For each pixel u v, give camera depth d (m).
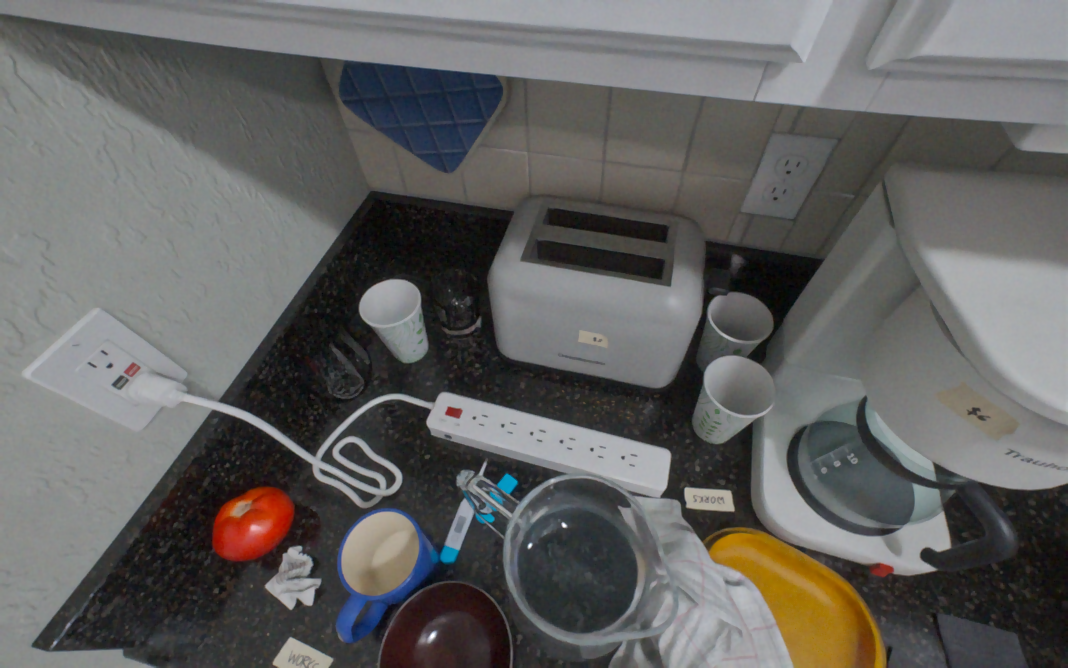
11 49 0.317
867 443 0.418
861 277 0.412
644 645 0.439
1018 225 0.341
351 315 0.723
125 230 0.400
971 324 0.292
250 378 0.545
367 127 0.600
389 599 0.425
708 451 0.582
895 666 0.451
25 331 0.349
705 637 0.414
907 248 0.343
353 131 0.659
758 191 0.578
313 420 0.619
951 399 0.313
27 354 0.353
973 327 0.291
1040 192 0.361
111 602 0.435
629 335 0.532
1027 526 0.525
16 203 0.331
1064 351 0.278
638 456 0.546
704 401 0.531
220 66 0.456
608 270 0.555
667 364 0.561
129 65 0.382
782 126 0.507
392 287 0.625
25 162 0.332
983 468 0.328
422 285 0.750
